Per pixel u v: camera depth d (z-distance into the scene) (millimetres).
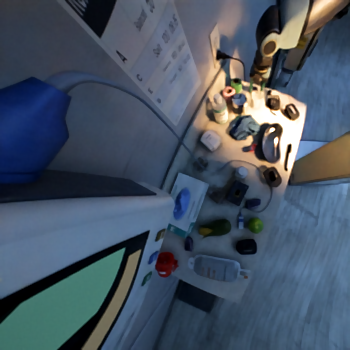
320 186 1327
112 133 173
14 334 55
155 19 166
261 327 1129
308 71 1564
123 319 125
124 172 226
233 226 443
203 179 472
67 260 56
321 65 1574
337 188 1312
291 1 207
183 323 1171
